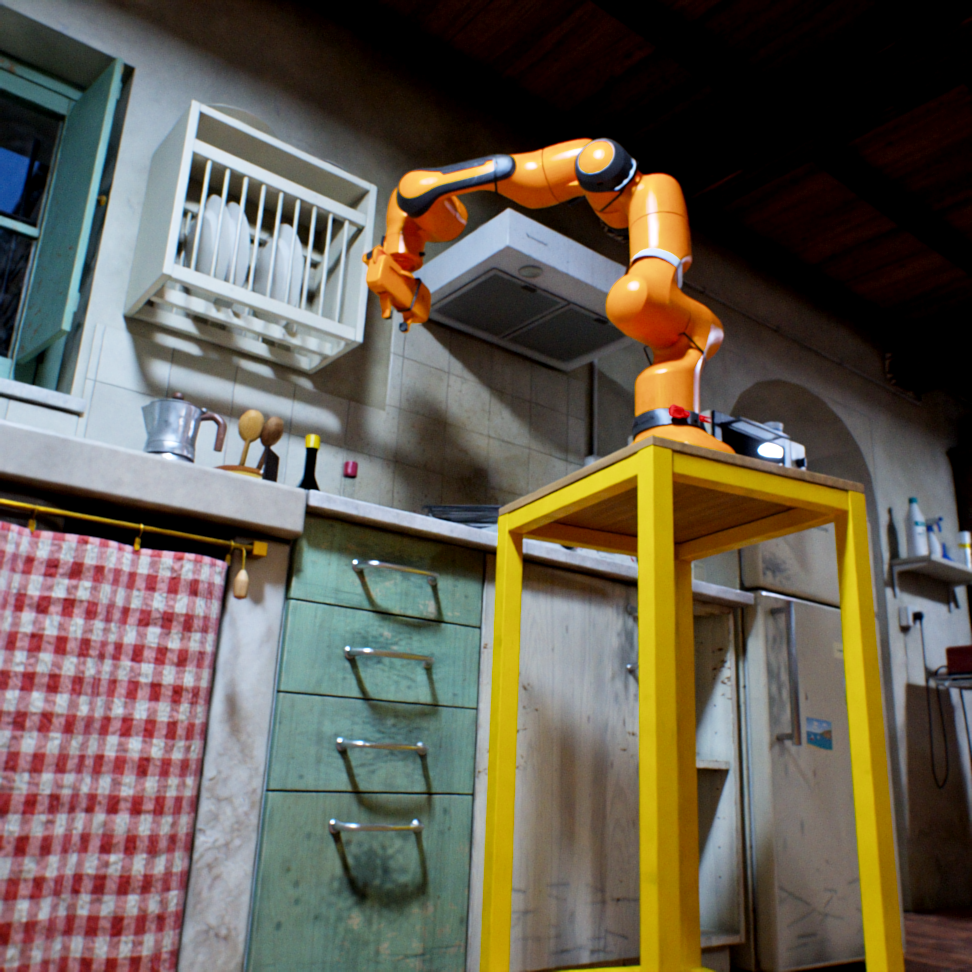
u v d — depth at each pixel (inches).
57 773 48.18
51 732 48.26
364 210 87.90
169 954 50.55
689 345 64.05
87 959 48.10
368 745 59.27
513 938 65.14
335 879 57.74
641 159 123.97
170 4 89.63
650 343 64.42
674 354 64.60
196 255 80.69
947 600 164.83
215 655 55.38
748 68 107.36
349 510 62.35
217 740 55.29
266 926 54.45
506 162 72.23
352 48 103.23
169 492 54.77
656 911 43.30
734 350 138.80
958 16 88.71
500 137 115.69
